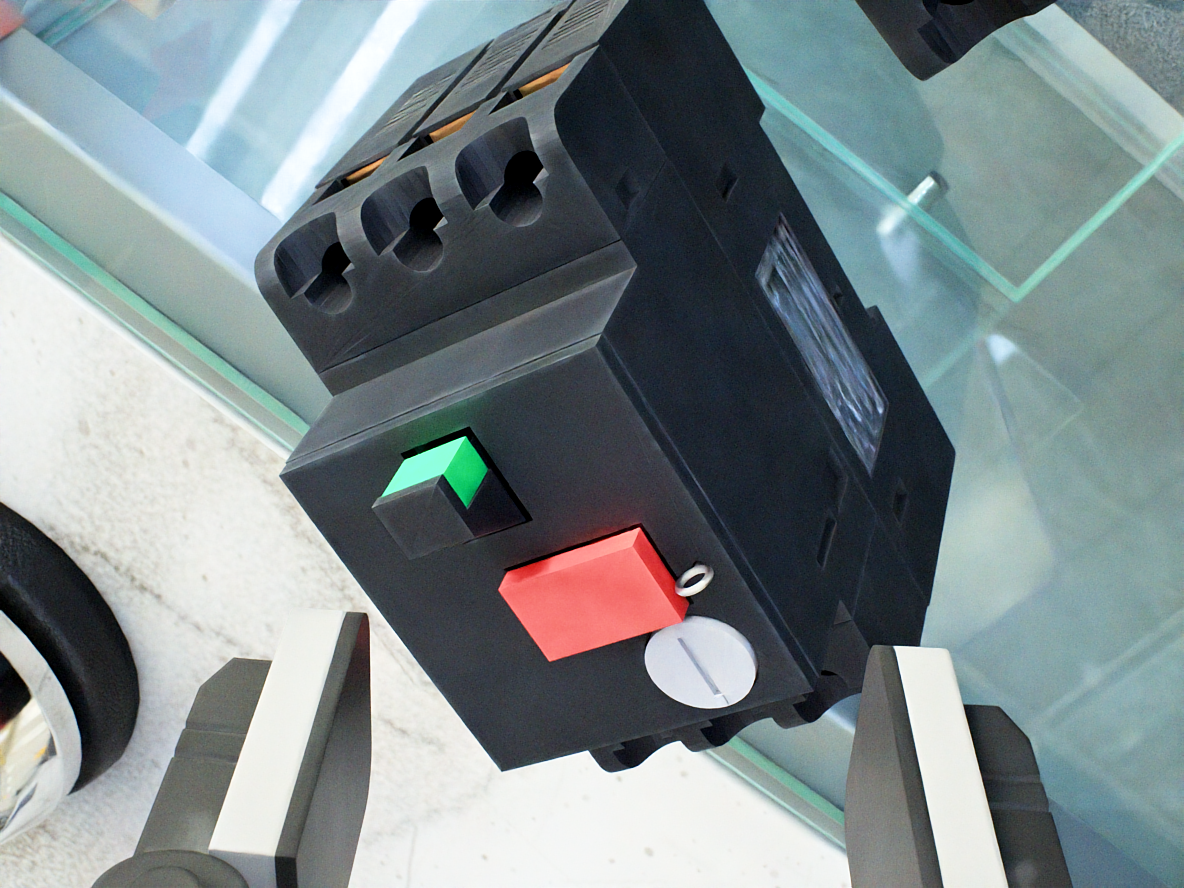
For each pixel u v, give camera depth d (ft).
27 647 1.033
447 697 0.672
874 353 0.781
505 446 0.592
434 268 0.626
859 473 0.717
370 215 0.633
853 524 0.694
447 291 0.631
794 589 0.627
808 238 0.756
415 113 0.722
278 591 1.033
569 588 0.605
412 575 0.639
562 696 0.653
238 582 1.039
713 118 0.707
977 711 0.484
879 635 0.682
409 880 1.160
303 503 0.635
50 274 0.948
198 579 1.048
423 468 0.587
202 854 0.387
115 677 1.090
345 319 0.651
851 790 0.516
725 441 0.616
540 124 0.587
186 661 1.096
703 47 0.724
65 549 1.070
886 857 0.446
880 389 0.774
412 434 0.601
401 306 0.640
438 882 1.152
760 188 0.726
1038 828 0.435
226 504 1.004
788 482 0.652
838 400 0.725
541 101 0.603
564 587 0.605
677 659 0.621
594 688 0.646
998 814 0.441
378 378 0.660
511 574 0.620
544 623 0.618
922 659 0.484
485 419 0.588
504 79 0.680
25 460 1.035
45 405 1.002
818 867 1.037
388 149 0.688
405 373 0.646
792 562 0.632
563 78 0.617
